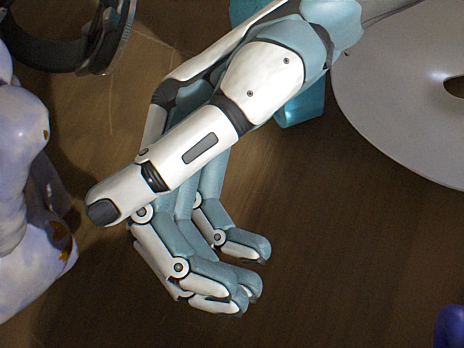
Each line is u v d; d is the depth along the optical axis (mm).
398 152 660
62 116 692
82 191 665
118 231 652
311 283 641
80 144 682
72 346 614
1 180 511
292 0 534
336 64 677
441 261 653
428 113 699
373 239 658
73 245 629
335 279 643
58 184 617
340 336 625
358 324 629
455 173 669
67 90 702
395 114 682
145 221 511
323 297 637
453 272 649
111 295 631
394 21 730
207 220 570
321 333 625
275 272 644
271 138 691
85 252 644
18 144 501
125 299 630
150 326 622
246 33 529
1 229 535
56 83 705
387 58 714
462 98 714
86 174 671
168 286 528
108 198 493
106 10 673
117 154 680
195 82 521
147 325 623
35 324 620
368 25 570
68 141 683
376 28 722
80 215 657
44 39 722
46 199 615
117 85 706
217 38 730
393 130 671
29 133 503
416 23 736
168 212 536
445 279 647
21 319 621
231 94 508
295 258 649
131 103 700
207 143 502
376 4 550
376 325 629
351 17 542
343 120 701
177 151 497
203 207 572
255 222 660
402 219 666
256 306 632
